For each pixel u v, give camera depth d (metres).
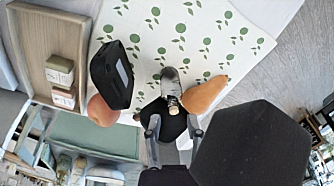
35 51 0.190
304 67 1.234
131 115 0.383
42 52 0.196
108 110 0.260
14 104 0.232
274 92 1.542
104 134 0.592
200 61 0.265
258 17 0.198
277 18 0.196
